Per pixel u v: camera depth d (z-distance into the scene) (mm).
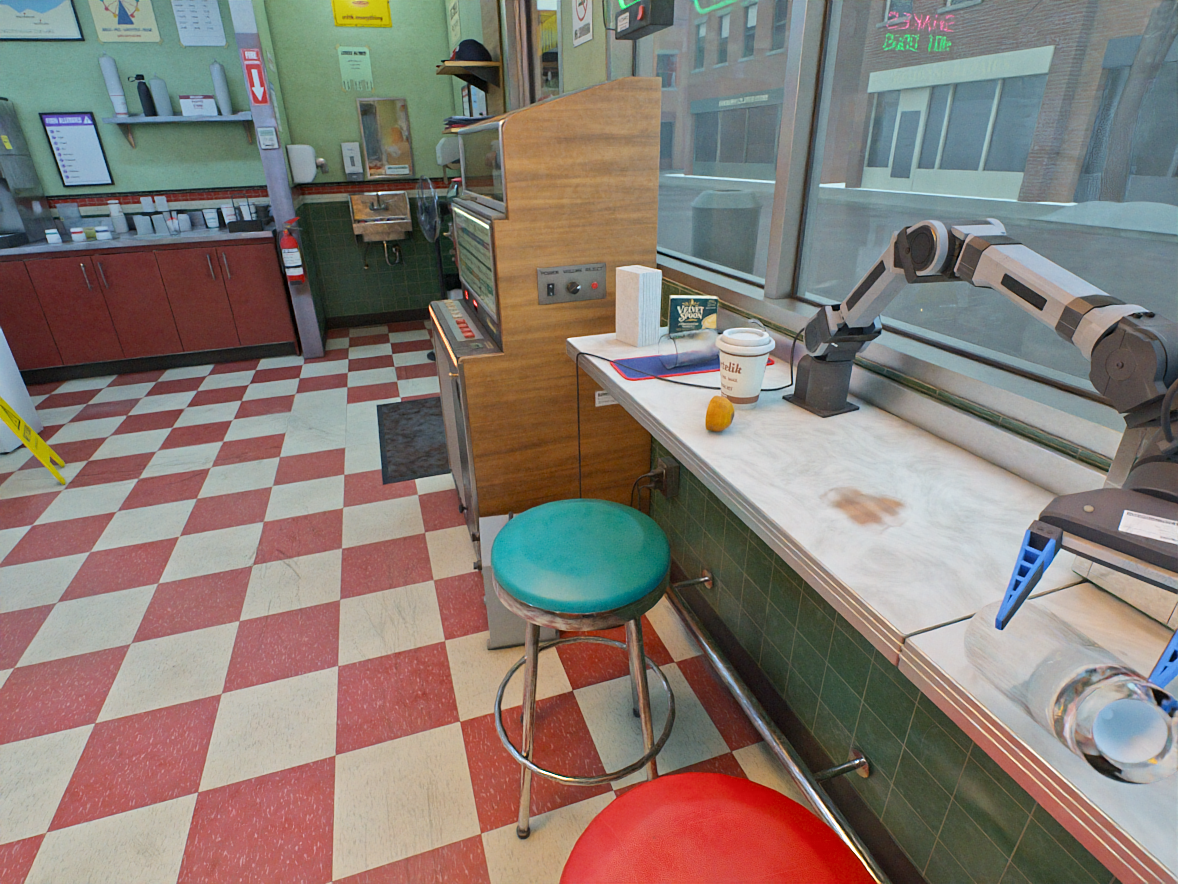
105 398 3802
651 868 625
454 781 1429
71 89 4039
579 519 1219
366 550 2274
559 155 1588
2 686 1715
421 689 1678
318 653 1808
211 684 1709
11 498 2689
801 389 1055
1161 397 466
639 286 1313
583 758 1476
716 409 930
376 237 4668
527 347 1771
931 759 1059
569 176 1617
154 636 1887
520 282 1689
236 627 1916
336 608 1987
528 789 1263
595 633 1857
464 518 2455
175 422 3424
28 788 1430
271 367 4272
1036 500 757
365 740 1535
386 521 2449
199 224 4547
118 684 1715
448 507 2534
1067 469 748
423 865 1260
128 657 1809
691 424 989
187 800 1398
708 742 1507
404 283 5193
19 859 1282
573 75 2210
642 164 1663
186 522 2477
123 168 4294
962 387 900
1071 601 591
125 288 3969
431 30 4536
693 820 669
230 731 1567
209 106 4177
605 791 1398
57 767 1480
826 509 751
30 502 2653
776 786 1397
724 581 1698
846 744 1284
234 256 4091
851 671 1232
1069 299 546
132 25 4002
